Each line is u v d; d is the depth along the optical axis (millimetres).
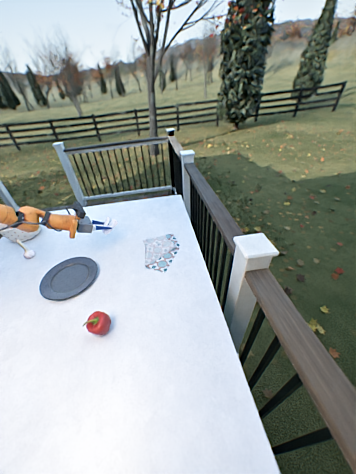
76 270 962
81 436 498
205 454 454
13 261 1077
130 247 1076
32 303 837
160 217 1294
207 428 485
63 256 1069
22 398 574
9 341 713
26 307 824
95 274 908
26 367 638
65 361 639
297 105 11733
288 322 559
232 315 937
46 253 1105
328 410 412
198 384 555
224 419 495
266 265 718
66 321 754
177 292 812
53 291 862
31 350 679
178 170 2558
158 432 488
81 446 484
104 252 1063
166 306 765
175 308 754
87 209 1490
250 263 702
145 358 623
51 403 556
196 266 917
